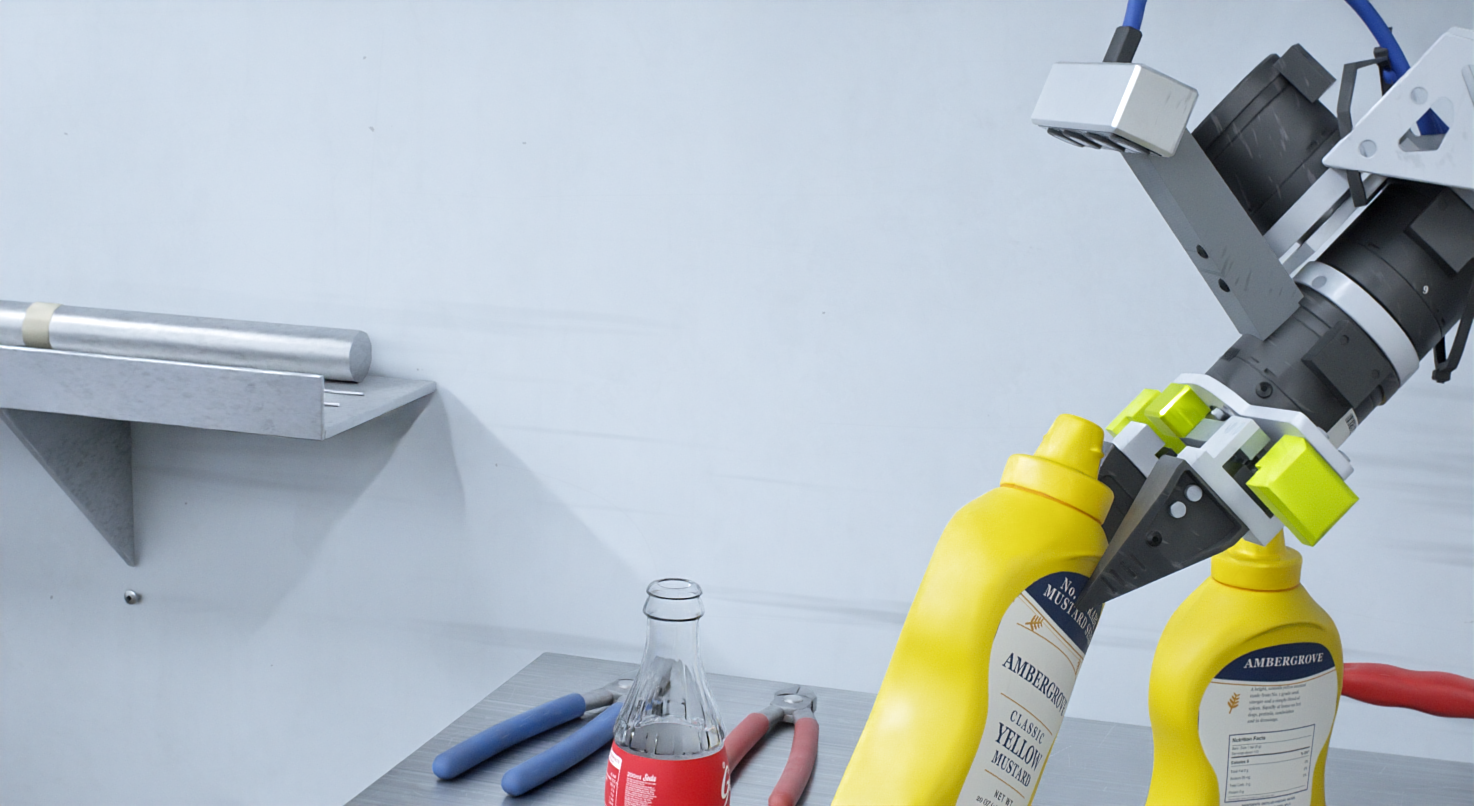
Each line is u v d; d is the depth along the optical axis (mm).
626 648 1400
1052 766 1243
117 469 1458
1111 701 1317
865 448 1332
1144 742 1283
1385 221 840
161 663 1502
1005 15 1260
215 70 1408
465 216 1377
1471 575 1243
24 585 1523
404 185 1385
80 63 1435
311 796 1487
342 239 1404
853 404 1329
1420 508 1244
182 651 1495
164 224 1439
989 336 1298
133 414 1293
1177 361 1269
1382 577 1258
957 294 1298
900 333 1312
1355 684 1176
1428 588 1251
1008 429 1305
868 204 1304
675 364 1356
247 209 1419
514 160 1361
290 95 1396
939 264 1298
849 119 1297
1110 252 1268
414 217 1387
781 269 1326
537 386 1384
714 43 1312
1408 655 1262
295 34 1387
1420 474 1241
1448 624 1252
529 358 1382
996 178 1279
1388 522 1251
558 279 1367
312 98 1392
